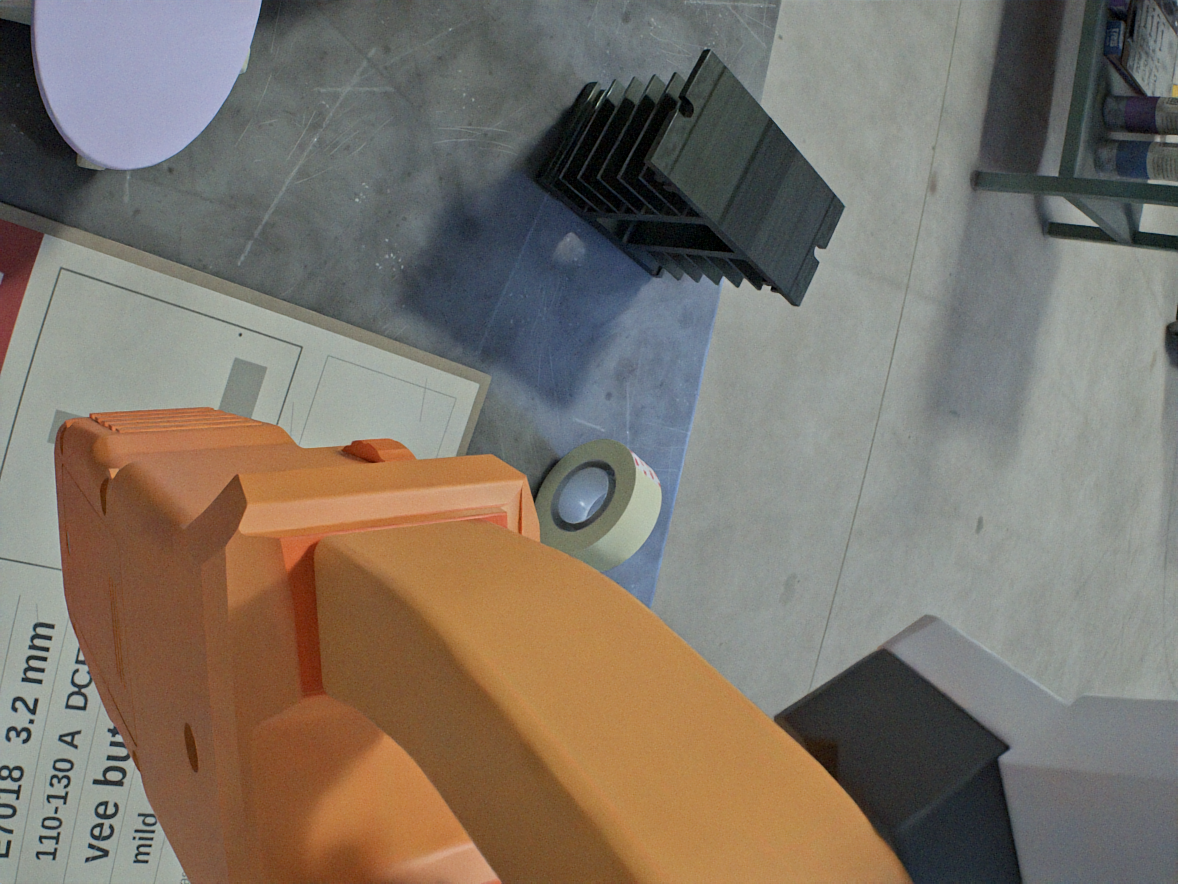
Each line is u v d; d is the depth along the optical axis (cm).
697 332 46.3
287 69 30.7
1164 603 367.0
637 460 39.9
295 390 33.8
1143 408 294.3
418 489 8.9
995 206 202.9
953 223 193.1
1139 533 320.6
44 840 31.0
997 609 251.4
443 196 35.9
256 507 7.9
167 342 30.4
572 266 40.6
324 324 33.9
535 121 37.6
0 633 28.7
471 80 35.3
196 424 15.0
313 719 8.5
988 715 5.9
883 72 167.3
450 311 37.4
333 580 7.6
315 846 8.8
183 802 10.0
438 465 9.4
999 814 5.8
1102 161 179.5
